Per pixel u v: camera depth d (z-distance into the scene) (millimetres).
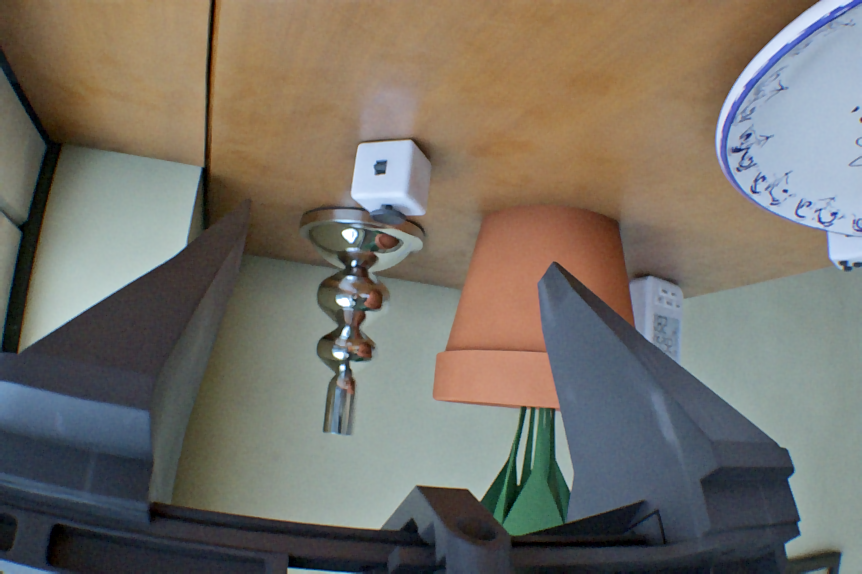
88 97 296
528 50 233
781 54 167
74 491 84
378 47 241
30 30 228
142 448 88
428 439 674
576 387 155
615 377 141
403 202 329
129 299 98
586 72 243
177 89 286
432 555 94
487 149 330
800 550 847
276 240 569
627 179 347
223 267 121
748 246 438
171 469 119
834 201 294
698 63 222
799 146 250
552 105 274
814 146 248
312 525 103
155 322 95
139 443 87
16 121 293
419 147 337
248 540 97
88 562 88
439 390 406
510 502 424
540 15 209
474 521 95
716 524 106
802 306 922
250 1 214
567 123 290
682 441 119
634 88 249
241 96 292
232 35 237
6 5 207
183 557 95
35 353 78
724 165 254
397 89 275
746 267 495
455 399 387
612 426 140
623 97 258
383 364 672
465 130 310
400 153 325
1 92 262
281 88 282
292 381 636
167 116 318
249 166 387
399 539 107
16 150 303
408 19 220
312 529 102
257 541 98
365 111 300
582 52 229
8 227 316
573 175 352
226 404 609
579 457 151
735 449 112
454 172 368
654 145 299
